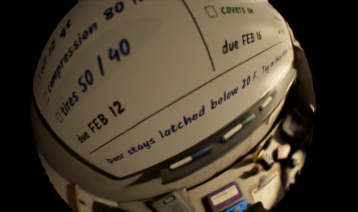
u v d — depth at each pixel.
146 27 0.121
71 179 0.304
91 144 0.198
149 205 0.545
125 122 0.195
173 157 0.293
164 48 0.146
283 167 0.296
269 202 0.181
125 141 0.220
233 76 0.207
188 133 0.259
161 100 0.192
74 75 0.118
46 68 0.070
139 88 0.169
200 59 0.170
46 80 0.083
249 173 0.449
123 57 0.136
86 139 0.187
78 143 0.185
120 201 0.608
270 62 0.218
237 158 0.599
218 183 0.511
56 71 0.093
